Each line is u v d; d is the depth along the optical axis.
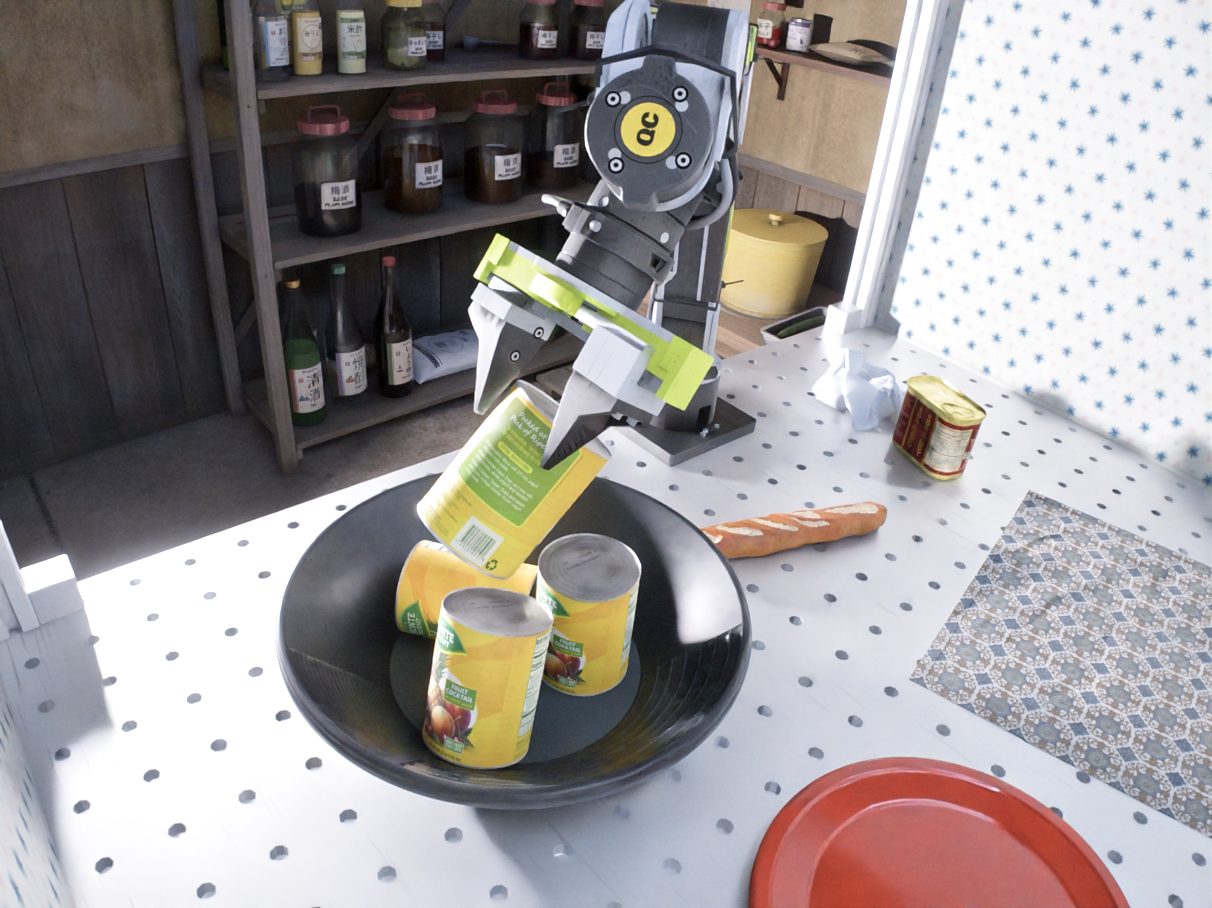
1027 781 0.612
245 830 0.529
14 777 0.455
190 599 0.701
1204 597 0.813
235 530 0.782
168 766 0.562
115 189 1.916
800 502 0.901
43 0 1.619
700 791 0.591
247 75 1.639
